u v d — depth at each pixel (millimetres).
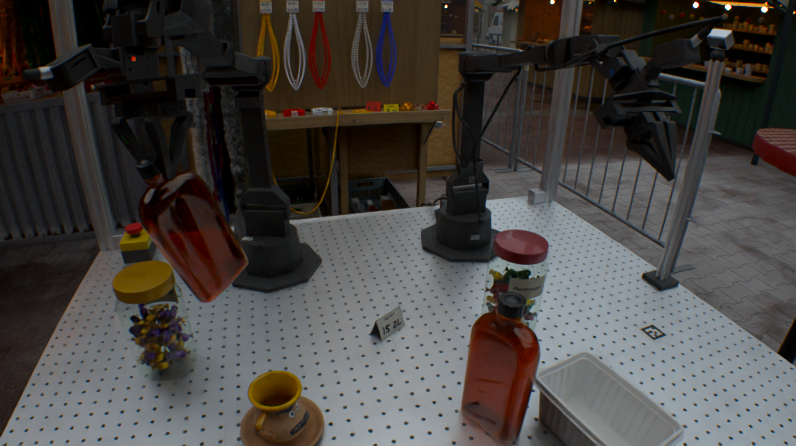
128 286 570
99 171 945
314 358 698
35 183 2432
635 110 524
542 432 564
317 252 1023
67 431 513
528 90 9320
